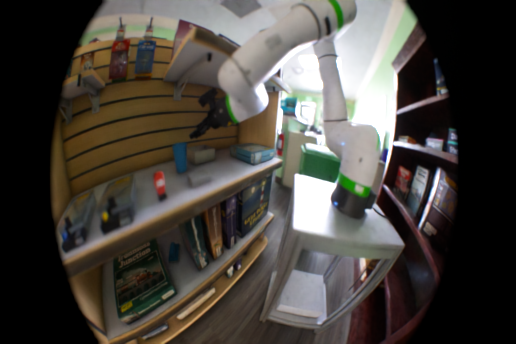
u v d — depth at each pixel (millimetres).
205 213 435
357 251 212
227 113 388
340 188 327
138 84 305
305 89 5105
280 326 506
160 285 277
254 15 1343
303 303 466
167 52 360
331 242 234
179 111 544
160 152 501
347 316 438
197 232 403
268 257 1009
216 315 537
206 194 337
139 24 627
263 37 197
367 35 764
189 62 300
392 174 613
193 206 299
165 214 235
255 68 228
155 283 273
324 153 1147
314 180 517
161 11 732
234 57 221
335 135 372
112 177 287
